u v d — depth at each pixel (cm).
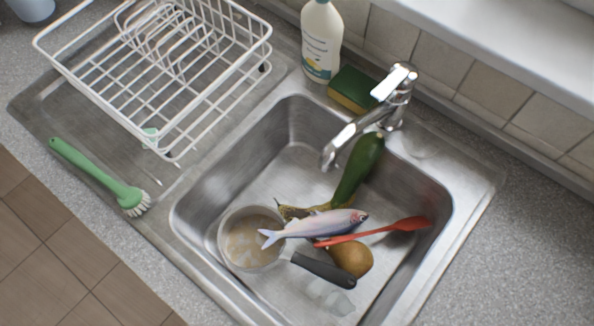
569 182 67.7
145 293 150.9
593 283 62.3
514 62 56.5
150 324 146.2
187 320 61.2
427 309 61.1
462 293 62.0
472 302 61.4
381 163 77.9
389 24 70.6
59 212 165.8
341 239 77.0
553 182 69.7
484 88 67.1
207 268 64.3
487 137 72.8
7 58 84.3
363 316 76.6
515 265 63.7
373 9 70.4
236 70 82.3
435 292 62.2
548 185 69.5
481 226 66.6
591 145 61.5
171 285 63.5
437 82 73.4
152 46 85.5
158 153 71.2
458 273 63.4
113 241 66.8
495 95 66.7
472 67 65.5
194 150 74.3
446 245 65.1
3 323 147.4
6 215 165.6
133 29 87.7
